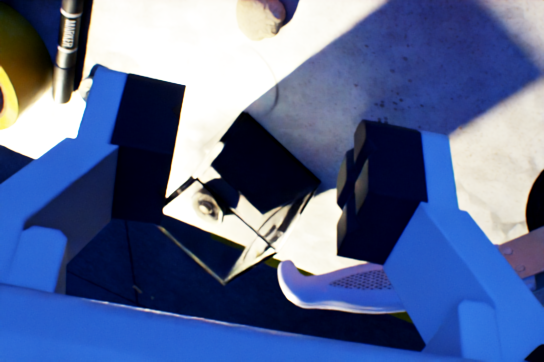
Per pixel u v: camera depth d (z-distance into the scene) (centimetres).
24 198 10.1
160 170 11.6
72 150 10.9
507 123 47.8
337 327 213.2
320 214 61.1
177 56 57.0
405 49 47.8
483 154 50.2
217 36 54.0
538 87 45.2
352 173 13.2
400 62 48.6
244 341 8.6
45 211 10.2
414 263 12.2
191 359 8.3
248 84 55.6
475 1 43.5
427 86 48.8
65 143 10.9
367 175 11.9
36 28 62.1
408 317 196.5
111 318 8.5
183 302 241.5
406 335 201.8
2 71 59.6
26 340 8.0
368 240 12.6
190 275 229.6
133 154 11.3
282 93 54.7
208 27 53.8
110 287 256.9
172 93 12.1
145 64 59.1
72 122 68.0
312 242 63.7
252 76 55.0
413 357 9.0
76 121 67.6
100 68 12.2
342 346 8.9
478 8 43.7
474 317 10.4
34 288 9.3
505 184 50.9
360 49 49.3
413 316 12.5
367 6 47.0
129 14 56.4
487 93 47.1
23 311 8.2
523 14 42.6
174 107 11.9
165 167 11.5
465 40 45.4
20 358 7.8
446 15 44.9
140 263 238.1
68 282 268.7
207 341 8.5
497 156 49.8
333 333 215.9
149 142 11.3
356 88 51.5
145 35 57.1
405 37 47.2
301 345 8.8
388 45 48.1
